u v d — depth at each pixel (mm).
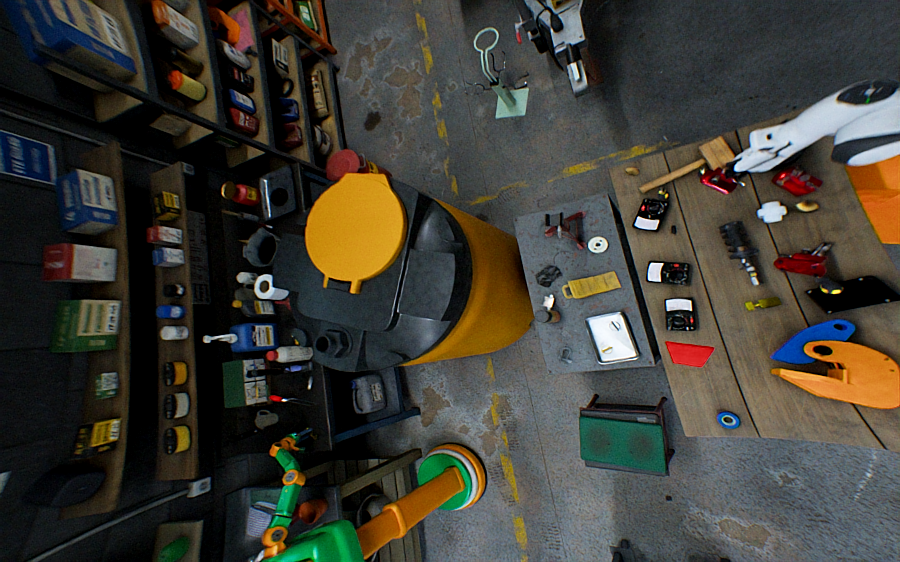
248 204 2692
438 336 1802
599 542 2450
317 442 2296
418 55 3384
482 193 3005
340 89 3718
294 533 2331
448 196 3125
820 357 1438
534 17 2458
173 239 2316
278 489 2415
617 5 2738
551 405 2637
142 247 2404
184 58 2547
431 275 1745
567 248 2176
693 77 2497
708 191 1681
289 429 2393
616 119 2655
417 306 1758
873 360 1408
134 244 2375
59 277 1948
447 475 2562
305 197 2566
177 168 2439
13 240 2023
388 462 2709
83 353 2083
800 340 1475
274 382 2483
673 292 1694
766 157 1371
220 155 2995
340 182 1922
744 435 1555
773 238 1578
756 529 2183
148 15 2563
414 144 3311
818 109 1213
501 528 2695
